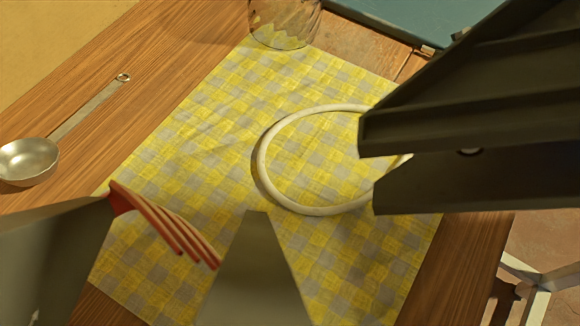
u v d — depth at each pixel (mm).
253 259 73
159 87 367
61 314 98
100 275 278
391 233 303
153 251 288
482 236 307
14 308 79
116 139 336
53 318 94
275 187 318
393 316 273
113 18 409
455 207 103
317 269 287
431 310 277
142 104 356
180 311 268
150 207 106
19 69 344
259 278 63
